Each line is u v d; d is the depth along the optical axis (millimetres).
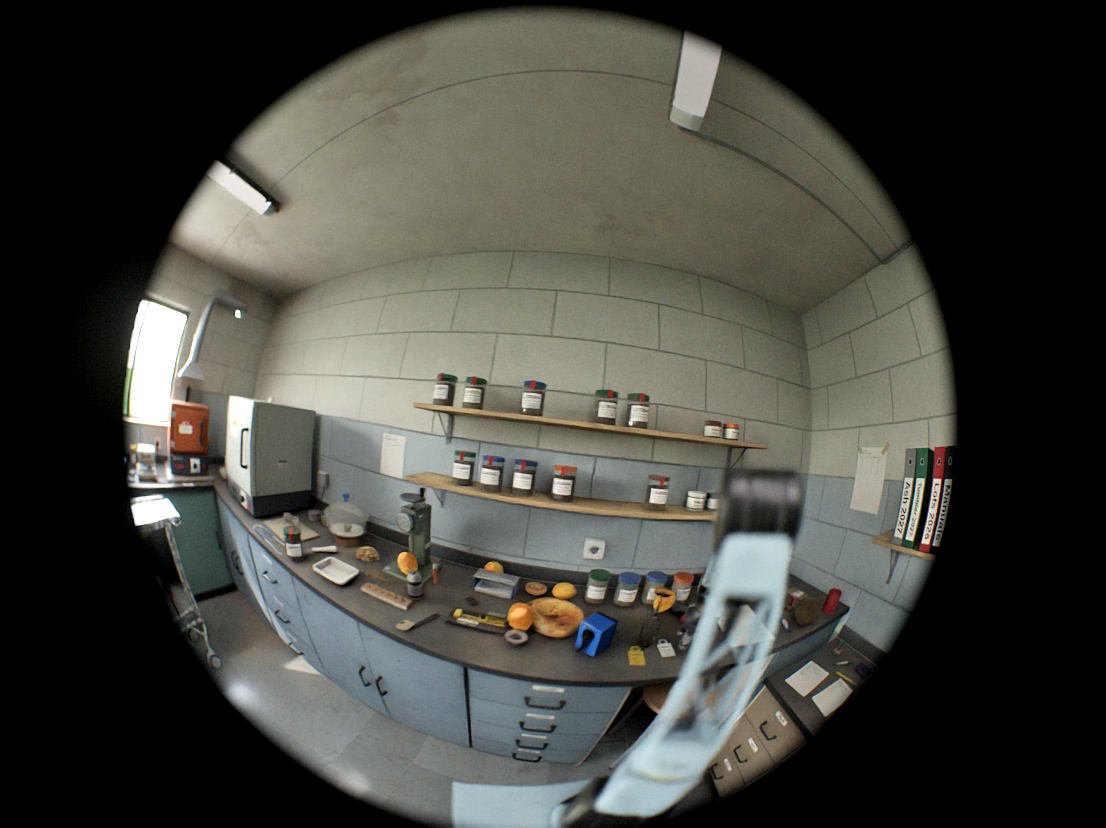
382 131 394
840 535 623
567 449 1158
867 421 558
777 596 157
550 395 1182
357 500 1246
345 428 1284
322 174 485
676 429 1116
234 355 1147
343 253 1137
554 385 1183
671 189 659
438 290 1283
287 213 609
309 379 1353
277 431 955
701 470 1089
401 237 1096
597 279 1202
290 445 1058
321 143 313
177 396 522
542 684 518
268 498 870
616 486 1125
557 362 1190
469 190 808
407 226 1011
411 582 768
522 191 819
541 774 400
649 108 325
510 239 1160
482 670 514
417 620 654
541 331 1207
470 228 1072
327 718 342
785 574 166
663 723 125
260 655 411
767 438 1057
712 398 1107
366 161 520
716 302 1133
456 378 1096
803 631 414
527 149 591
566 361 1186
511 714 511
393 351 1282
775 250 714
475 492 978
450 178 726
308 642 605
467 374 1227
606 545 1109
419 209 897
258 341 1409
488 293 1250
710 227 783
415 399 1246
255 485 792
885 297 301
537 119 449
